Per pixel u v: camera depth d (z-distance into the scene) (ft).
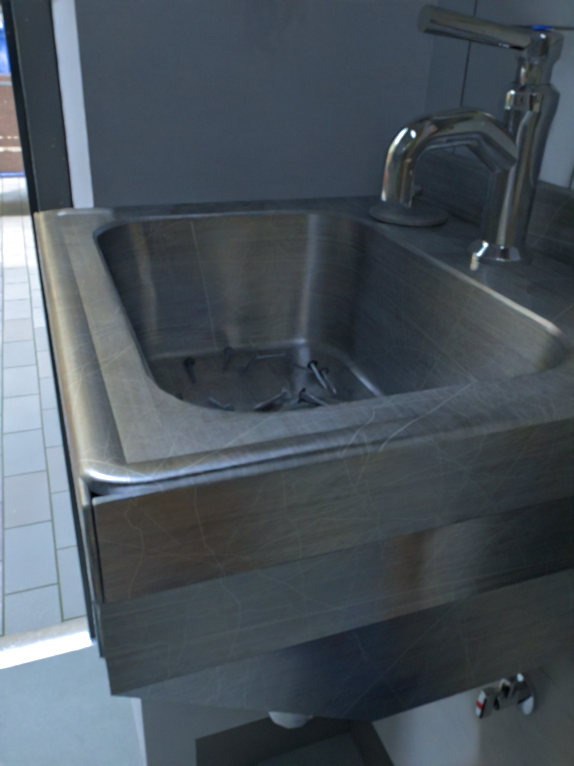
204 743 3.138
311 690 1.133
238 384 1.820
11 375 6.851
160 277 1.851
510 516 1.003
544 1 1.564
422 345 1.613
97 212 1.800
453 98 1.937
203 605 0.862
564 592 1.209
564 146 1.565
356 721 3.404
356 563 0.929
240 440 0.841
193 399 1.737
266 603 0.902
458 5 1.860
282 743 3.359
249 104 1.891
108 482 0.749
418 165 2.071
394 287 1.721
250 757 3.318
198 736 3.102
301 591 0.916
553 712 1.918
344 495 0.852
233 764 3.295
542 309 1.293
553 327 1.222
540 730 1.986
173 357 1.939
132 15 1.692
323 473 0.822
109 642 0.834
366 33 1.916
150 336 1.894
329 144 2.027
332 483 0.835
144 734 2.962
